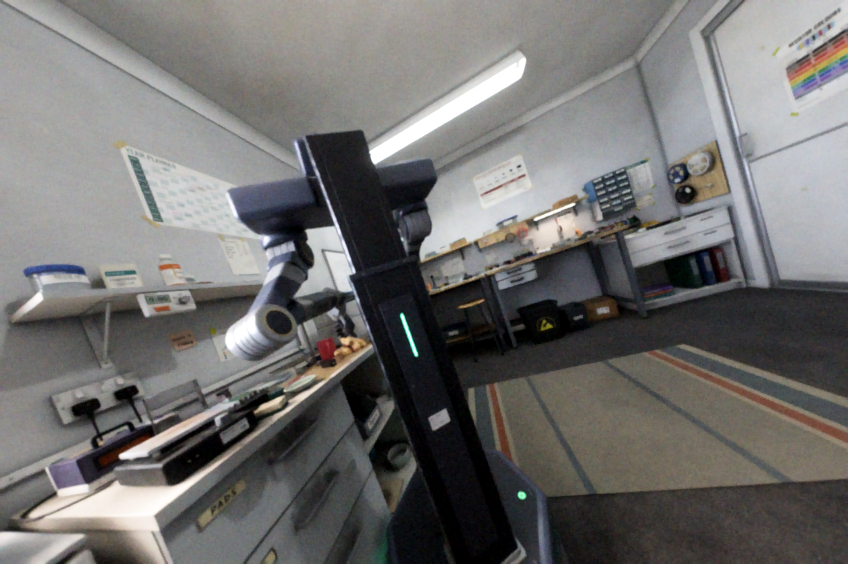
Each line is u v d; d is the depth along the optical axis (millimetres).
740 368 1086
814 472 650
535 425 1185
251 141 1508
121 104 915
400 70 1448
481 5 1248
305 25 1073
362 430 882
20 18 736
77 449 583
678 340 1470
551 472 914
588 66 2012
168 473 355
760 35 1369
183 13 907
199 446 396
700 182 1920
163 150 1004
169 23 920
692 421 917
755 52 1410
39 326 596
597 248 2417
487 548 495
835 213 1317
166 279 747
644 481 773
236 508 404
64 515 398
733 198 1746
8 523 490
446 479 473
